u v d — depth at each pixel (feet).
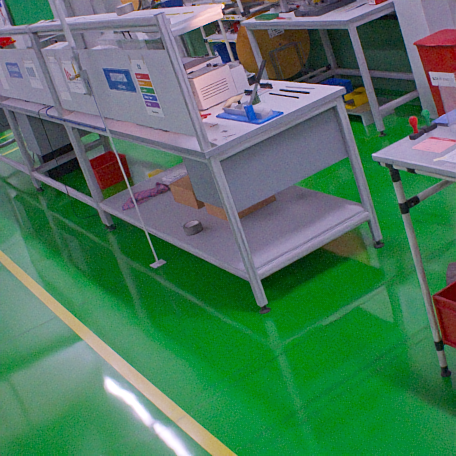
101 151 27.655
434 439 10.058
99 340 15.372
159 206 18.577
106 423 12.751
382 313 13.133
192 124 13.243
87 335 15.711
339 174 19.061
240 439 11.354
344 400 11.408
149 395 13.115
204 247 15.733
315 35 25.753
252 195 14.016
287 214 15.901
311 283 14.796
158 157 24.867
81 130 24.429
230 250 15.236
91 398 13.572
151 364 13.987
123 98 15.599
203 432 11.768
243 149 13.797
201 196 14.904
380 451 10.198
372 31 23.240
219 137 13.808
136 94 14.935
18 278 19.556
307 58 26.731
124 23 13.800
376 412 10.935
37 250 20.900
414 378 11.331
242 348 13.541
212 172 13.567
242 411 11.946
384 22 22.601
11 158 31.146
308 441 10.847
